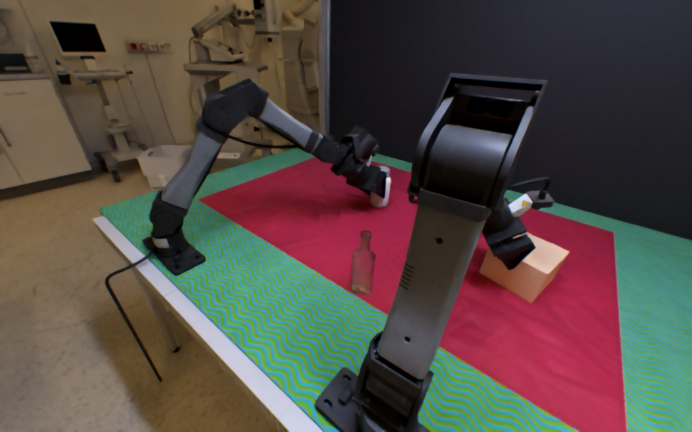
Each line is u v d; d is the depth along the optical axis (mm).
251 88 567
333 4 1242
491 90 1005
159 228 635
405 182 1124
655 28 730
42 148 2325
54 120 2318
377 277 661
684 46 713
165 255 676
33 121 2233
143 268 664
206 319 551
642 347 529
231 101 565
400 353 314
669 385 470
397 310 314
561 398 445
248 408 1070
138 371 1173
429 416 418
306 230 815
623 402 443
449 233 261
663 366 498
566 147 938
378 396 337
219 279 639
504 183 222
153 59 2974
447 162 241
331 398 424
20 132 2203
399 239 794
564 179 976
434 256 279
